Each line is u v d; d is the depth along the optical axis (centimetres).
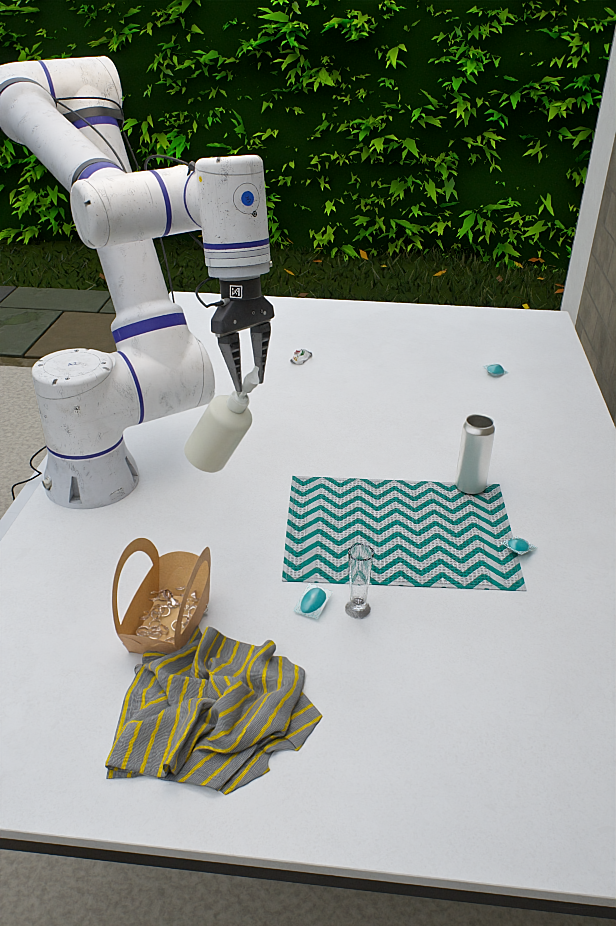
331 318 247.9
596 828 106.8
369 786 111.8
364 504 166.7
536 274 512.8
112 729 119.5
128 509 165.0
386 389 209.5
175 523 161.2
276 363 221.6
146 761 113.4
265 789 111.3
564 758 115.9
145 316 161.6
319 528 159.8
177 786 111.6
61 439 158.3
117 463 165.8
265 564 151.0
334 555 152.9
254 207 115.7
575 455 183.6
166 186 120.7
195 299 259.8
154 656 128.9
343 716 121.8
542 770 114.2
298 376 215.2
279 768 114.1
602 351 291.6
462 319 248.1
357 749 116.9
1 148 550.0
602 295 296.9
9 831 106.1
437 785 112.0
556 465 180.1
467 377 215.5
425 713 122.4
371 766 114.5
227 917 167.5
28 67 154.2
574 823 107.4
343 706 123.4
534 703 124.2
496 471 177.8
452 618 139.5
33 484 172.7
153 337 162.1
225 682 120.5
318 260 536.3
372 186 541.4
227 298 121.2
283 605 141.8
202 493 169.9
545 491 171.6
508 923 167.0
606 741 118.4
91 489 163.4
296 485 172.2
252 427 192.8
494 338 236.6
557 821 107.6
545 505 167.4
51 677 127.7
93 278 513.4
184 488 171.4
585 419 197.3
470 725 120.6
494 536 158.2
